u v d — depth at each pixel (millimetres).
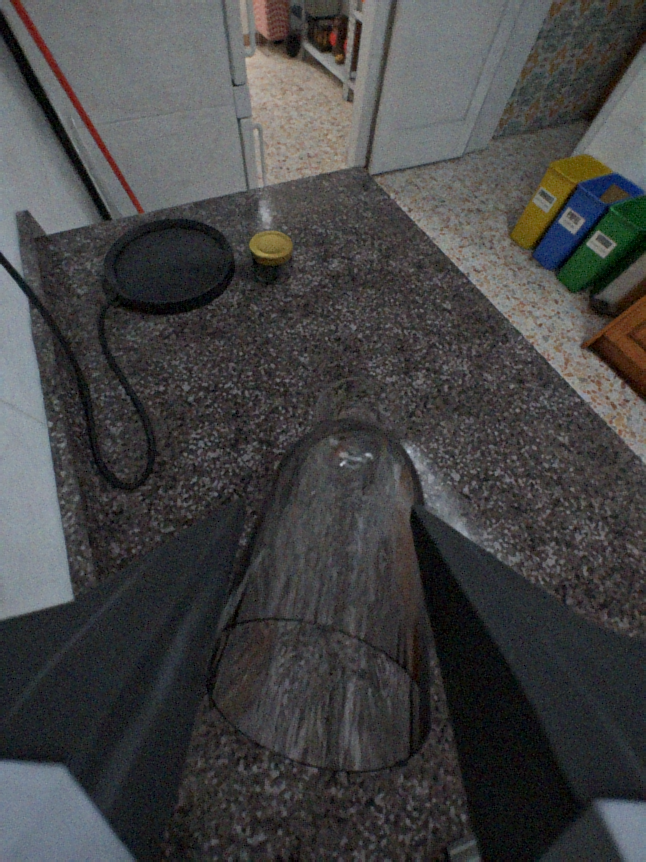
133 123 1069
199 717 252
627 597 307
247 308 444
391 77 1779
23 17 719
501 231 2031
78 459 308
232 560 81
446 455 363
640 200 1585
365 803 236
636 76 1480
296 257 496
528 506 342
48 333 359
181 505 323
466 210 2111
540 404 400
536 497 347
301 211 548
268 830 227
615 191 1675
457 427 379
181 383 385
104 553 284
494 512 337
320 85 2837
